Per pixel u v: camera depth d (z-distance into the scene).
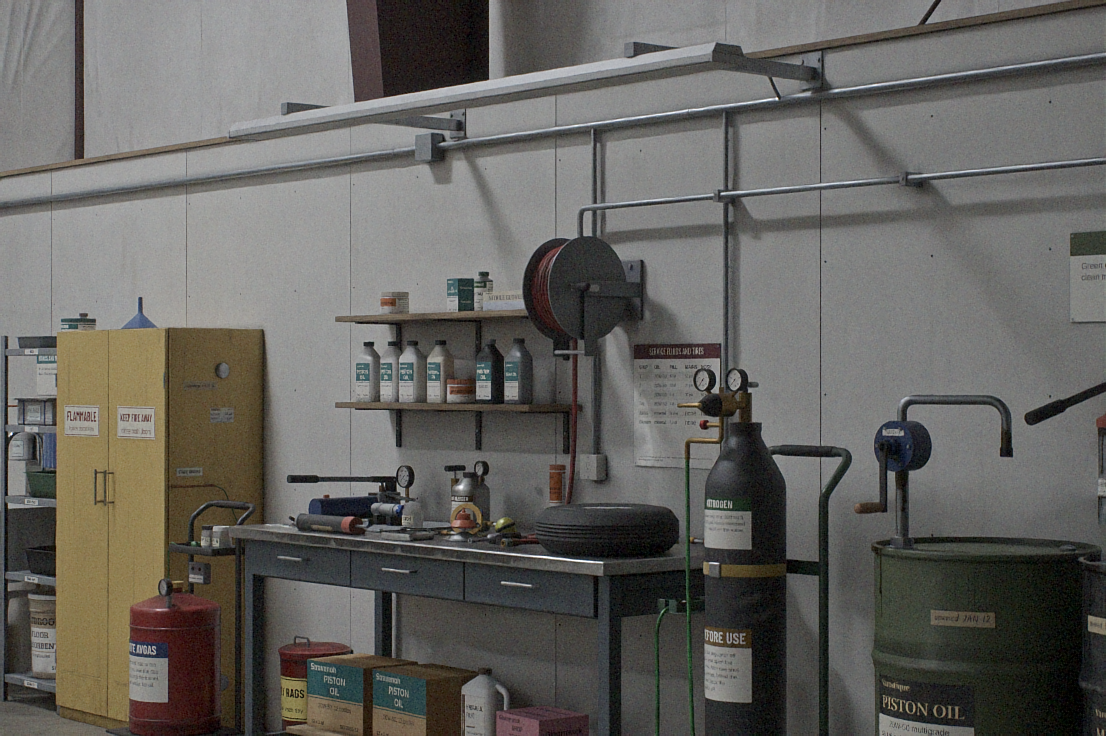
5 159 11.299
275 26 10.118
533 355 7.402
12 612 10.363
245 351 8.635
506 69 8.842
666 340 6.898
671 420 6.873
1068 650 5.231
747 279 6.623
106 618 8.733
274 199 8.639
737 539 5.824
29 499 9.342
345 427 8.258
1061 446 5.737
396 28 8.479
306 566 7.286
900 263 6.161
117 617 8.665
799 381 6.457
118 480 8.663
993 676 5.181
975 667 5.191
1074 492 5.705
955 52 6.012
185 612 7.862
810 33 7.543
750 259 6.614
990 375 5.916
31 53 11.404
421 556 6.730
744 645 5.819
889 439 5.441
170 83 10.861
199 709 7.889
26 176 10.267
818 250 6.400
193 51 10.694
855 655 6.286
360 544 6.978
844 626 6.319
